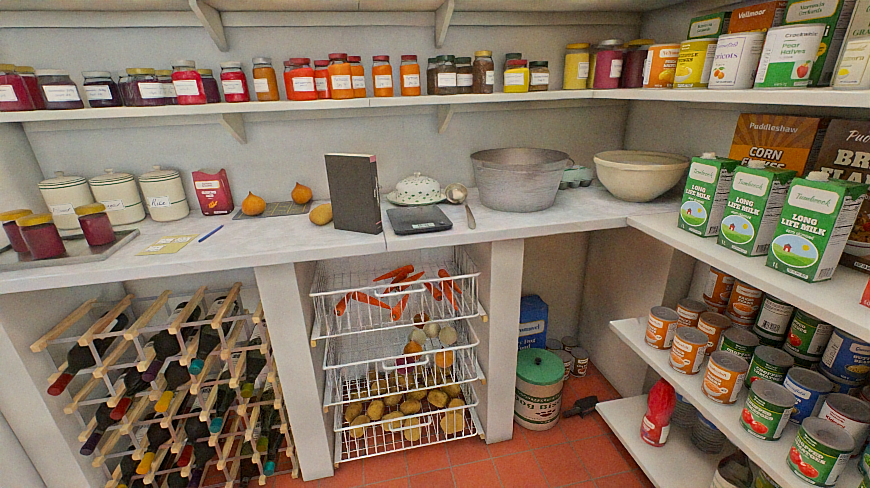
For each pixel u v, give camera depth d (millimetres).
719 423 903
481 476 1322
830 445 711
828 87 819
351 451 1380
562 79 1461
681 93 911
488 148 1503
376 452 1360
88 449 1051
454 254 1644
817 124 831
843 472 777
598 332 1758
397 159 1448
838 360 856
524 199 1186
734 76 857
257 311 1113
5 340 952
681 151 1328
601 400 1620
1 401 1007
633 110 1536
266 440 1186
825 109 893
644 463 1197
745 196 853
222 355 1108
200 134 1286
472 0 1128
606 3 1237
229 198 1294
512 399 1378
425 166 1479
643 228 1083
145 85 1032
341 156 1021
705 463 1191
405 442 1458
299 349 1128
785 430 872
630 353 1549
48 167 1234
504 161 1414
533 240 1698
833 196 693
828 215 704
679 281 1331
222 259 956
